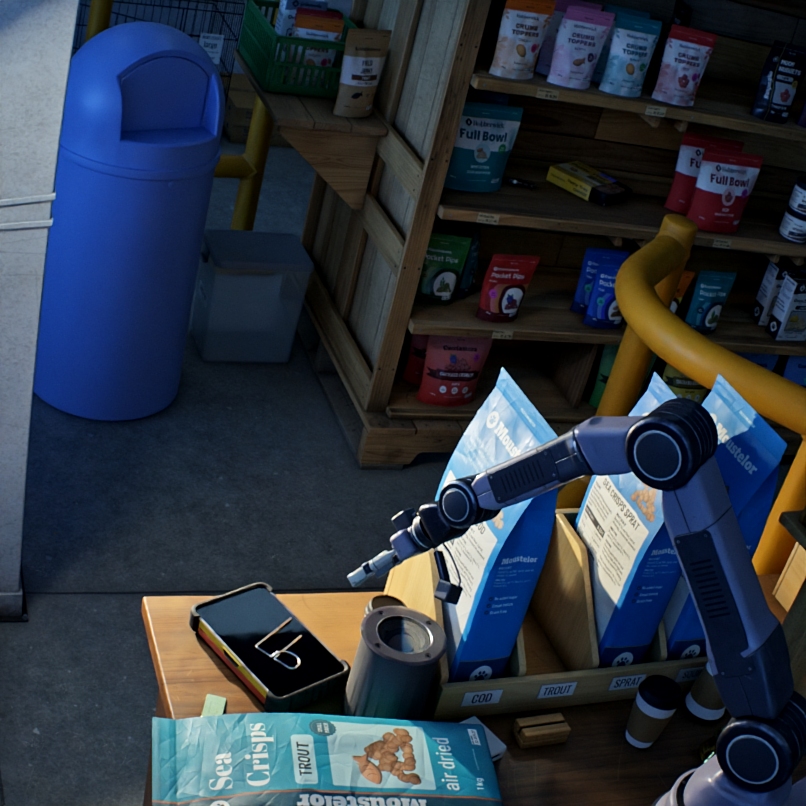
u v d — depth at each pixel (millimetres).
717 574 1325
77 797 2376
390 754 1590
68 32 2112
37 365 3496
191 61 3173
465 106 3338
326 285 4082
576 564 1910
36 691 2589
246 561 3139
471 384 3691
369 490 3528
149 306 3372
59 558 2973
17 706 2538
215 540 3180
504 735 1796
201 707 1705
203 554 3122
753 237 3707
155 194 3194
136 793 2425
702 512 1316
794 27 3766
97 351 3393
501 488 1464
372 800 1514
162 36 3131
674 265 2688
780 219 3930
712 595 1336
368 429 3548
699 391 3988
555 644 1963
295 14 3593
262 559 3161
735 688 1347
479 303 3558
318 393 3908
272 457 3555
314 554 3228
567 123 3715
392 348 3512
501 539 1678
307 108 3489
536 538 1703
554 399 3886
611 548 1860
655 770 1797
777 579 2300
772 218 3917
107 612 2857
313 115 3447
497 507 1474
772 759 1330
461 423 3676
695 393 3984
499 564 1696
